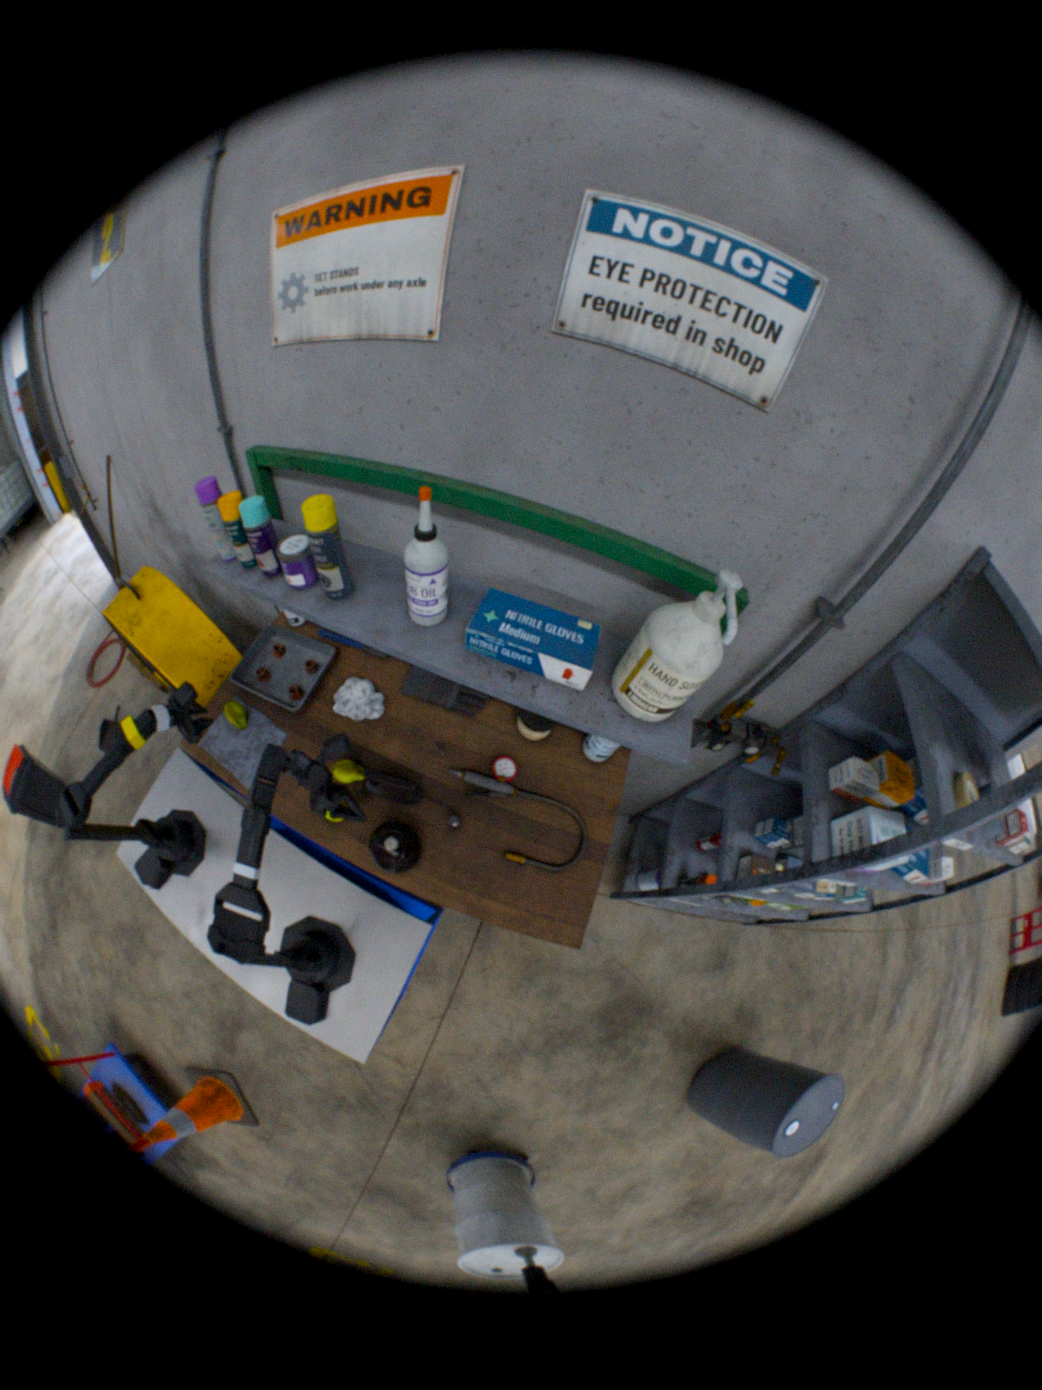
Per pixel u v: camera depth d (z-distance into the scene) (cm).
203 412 63.7
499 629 66.8
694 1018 121.7
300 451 68.6
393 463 68.6
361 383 54.4
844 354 26.0
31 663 128.9
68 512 247.2
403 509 78.1
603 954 141.4
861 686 68.0
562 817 92.5
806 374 31.8
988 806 22.3
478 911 75.4
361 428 63.1
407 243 30.1
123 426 69.2
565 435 54.9
